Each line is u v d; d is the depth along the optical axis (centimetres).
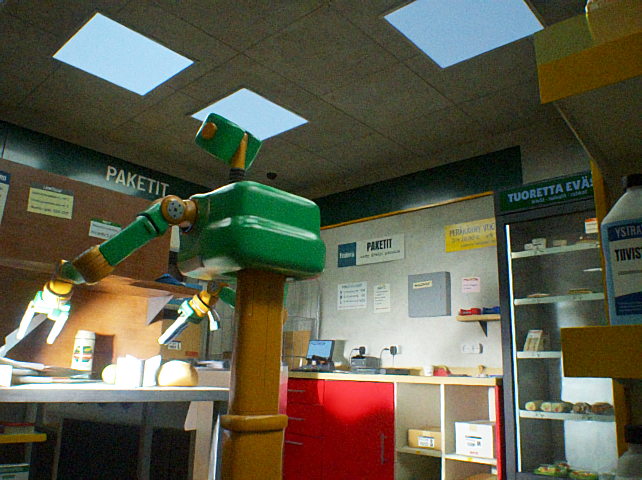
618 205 73.1
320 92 308.1
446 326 351.8
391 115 333.2
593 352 65.5
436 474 318.8
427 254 373.9
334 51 267.5
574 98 82.5
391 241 396.9
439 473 321.5
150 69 286.2
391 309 385.0
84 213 186.8
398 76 288.5
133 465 282.6
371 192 419.3
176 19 245.0
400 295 382.2
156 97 318.5
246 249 111.6
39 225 174.3
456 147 375.8
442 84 294.9
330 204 447.6
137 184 392.2
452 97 308.5
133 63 280.6
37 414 315.3
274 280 123.7
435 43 256.3
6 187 167.9
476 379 265.8
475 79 288.4
